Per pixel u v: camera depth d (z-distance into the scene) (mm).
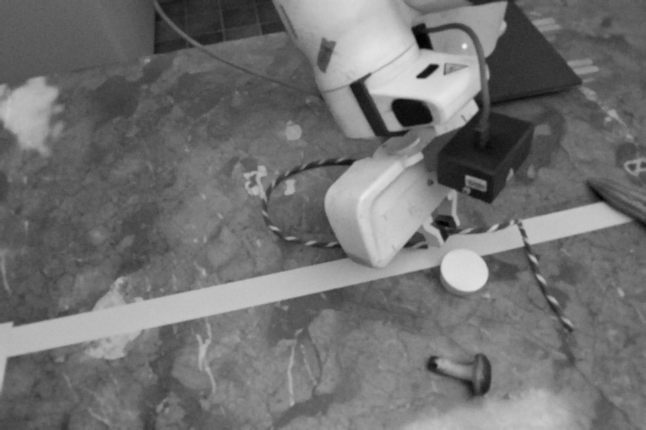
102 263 486
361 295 452
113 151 583
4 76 1520
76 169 568
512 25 644
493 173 277
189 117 613
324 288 458
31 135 609
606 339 414
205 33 2203
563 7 729
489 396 391
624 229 481
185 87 650
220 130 595
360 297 451
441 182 319
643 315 425
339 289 457
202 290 463
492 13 555
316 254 481
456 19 550
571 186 517
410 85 292
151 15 2156
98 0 1399
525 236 450
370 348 421
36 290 471
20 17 1358
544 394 389
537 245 475
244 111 614
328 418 387
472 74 284
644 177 520
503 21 635
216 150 575
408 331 428
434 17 561
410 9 322
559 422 375
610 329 419
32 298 465
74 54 1515
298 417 389
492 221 495
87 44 1495
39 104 646
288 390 402
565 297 440
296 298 453
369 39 293
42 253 497
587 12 719
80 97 650
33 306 460
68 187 551
